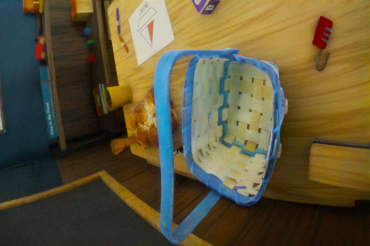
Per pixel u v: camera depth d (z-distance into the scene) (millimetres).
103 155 908
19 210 421
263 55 312
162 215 190
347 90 197
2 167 847
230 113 361
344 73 201
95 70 1291
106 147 1040
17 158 946
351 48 192
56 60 1237
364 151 156
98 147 1067
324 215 205
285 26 276
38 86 1132
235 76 355
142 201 426
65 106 1204
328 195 206
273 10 292
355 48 187
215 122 356
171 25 511
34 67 1142
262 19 310
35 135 1048
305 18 248
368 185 139
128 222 365
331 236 164
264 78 310
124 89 707
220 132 361
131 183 572
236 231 271
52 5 1295
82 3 1210
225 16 374
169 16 516
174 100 521
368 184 140
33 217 393
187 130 316
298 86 261
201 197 412
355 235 140
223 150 333
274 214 270
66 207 449
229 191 250
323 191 214
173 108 527
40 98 1122
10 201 451
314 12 236
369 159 144
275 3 288
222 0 377
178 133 515
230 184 263
